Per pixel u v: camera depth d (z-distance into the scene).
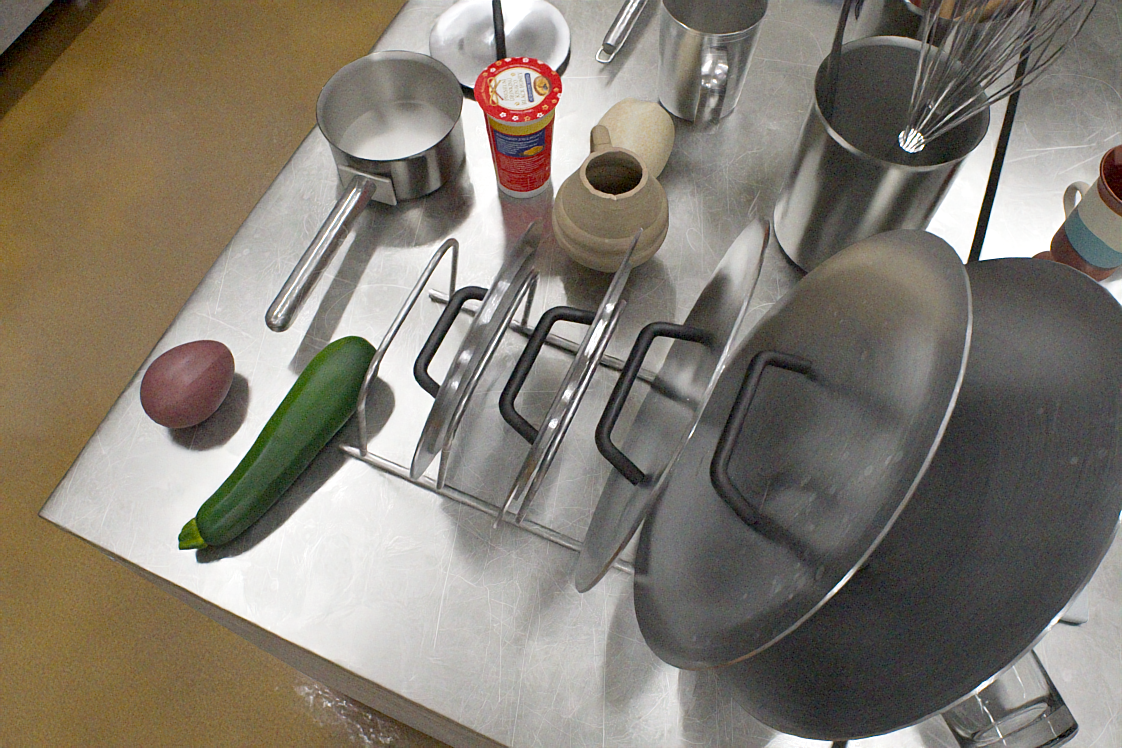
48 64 2.121
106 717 1.450
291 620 0.635
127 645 1.503
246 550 0.659
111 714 1.452
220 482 0.683
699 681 0.615
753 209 0.794
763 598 0.468
